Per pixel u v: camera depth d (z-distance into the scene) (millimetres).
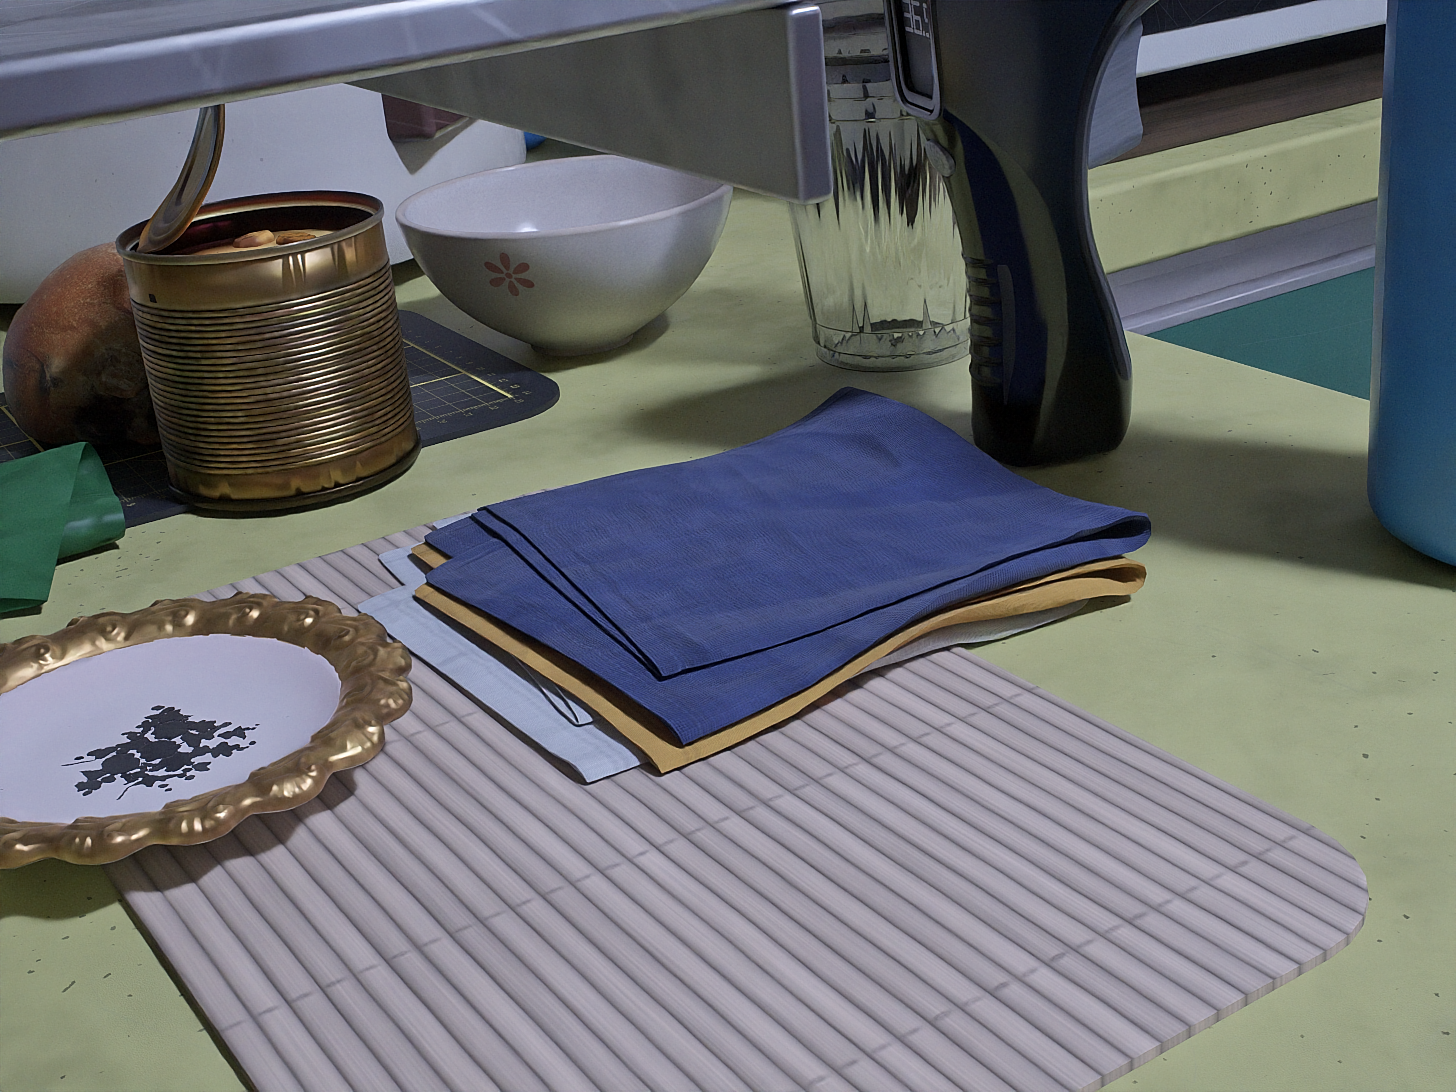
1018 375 568
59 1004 367
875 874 379
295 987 361
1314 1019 329
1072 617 483
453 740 446
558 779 425
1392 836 379
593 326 703
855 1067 325
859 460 557
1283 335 1037
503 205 777
